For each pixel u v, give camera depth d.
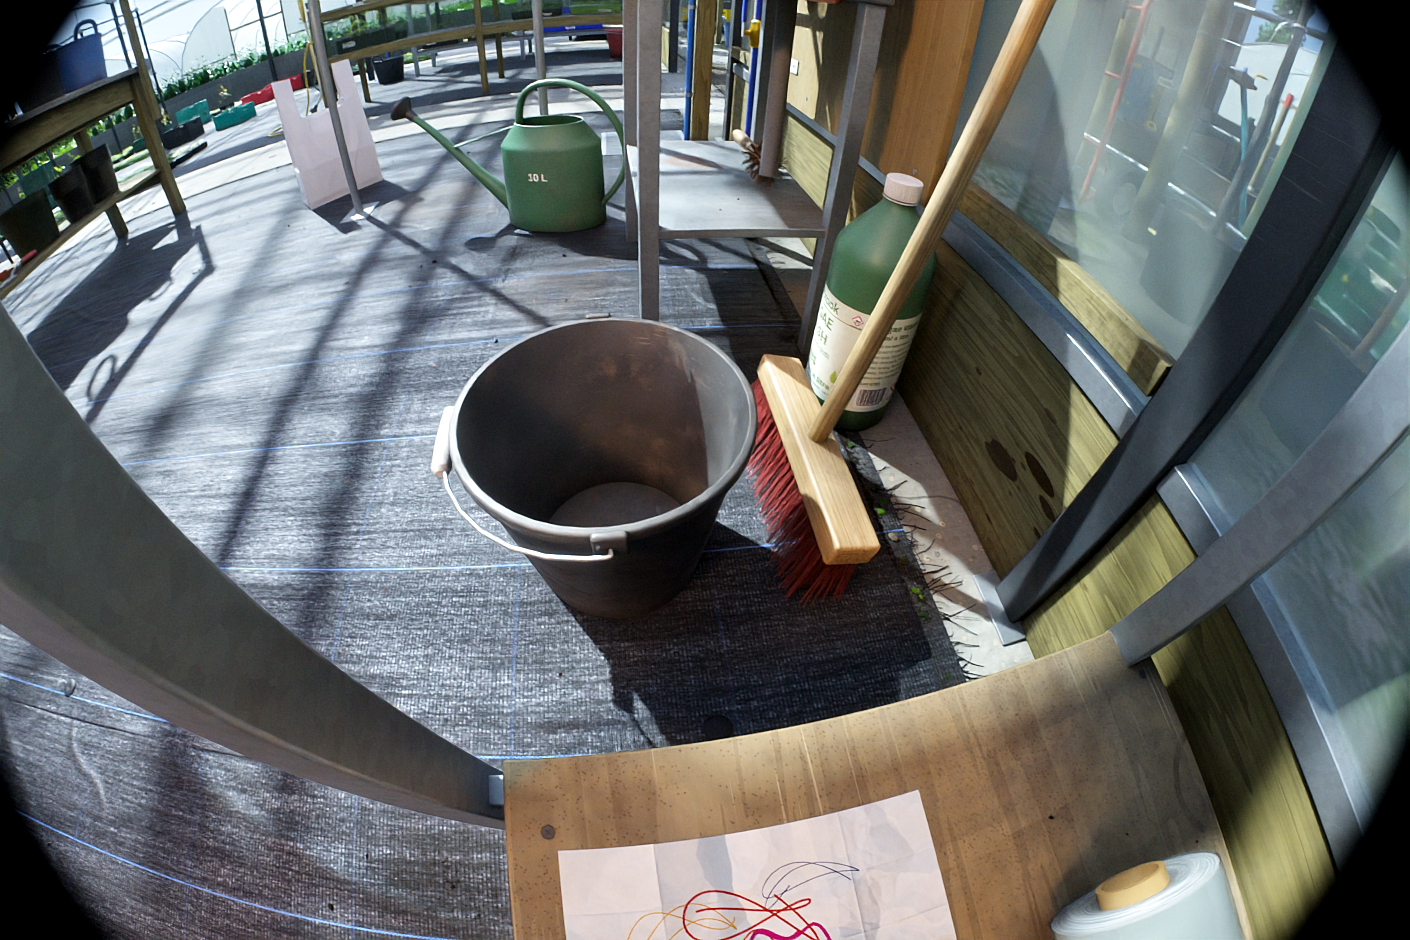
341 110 1.408
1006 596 0.636
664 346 0.609
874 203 0.913
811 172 1.181
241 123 3.598
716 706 0.558
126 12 0.970
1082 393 0.500
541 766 0.303
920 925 0.235
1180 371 0.354
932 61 0.587
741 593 0.658
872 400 0.805
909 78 0.653
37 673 0.410
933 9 0.545
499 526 0.705
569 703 0.551
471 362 0.936
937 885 0.252
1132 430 0.419
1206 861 0.167
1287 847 0.197
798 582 0.618
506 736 0.518
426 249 1.250
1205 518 0.342
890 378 0.781
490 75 3.391
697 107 1.787
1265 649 0.267
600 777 0.302
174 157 2.797
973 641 0.616
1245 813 0.251
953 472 0.779
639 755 0.313
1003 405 0.645
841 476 0.617
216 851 0.357
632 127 1.052
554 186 1.205
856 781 0.304
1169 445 0.374
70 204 1.139
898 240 0.627
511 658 0.581
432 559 0.662
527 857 0.262
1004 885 0.247
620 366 0.639
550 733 0.525
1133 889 0.178
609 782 0.300
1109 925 0.164
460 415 0.491
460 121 2.270
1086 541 0.491
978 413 0.702
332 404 0.852
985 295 0.650
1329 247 0.196
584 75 3.145
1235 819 0.260
